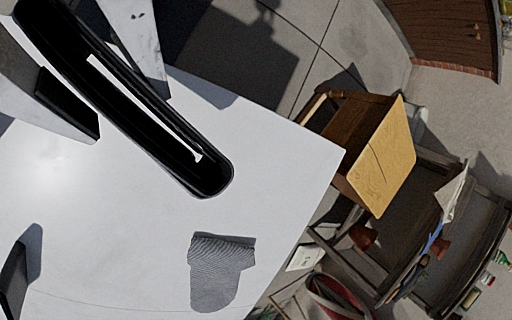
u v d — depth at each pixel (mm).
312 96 1121
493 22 466
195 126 204
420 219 1214
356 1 1012
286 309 1962
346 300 1354
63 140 147
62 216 165
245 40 854
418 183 1305
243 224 279
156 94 54
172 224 231
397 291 871
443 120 1210
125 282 229
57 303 183
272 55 935
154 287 253
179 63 776
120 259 215
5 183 119
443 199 788
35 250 153
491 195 748
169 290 268
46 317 175
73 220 173
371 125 730
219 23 778
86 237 185
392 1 937
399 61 1386
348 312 1261
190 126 59
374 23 1135
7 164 117
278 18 873
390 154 770
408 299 1053
